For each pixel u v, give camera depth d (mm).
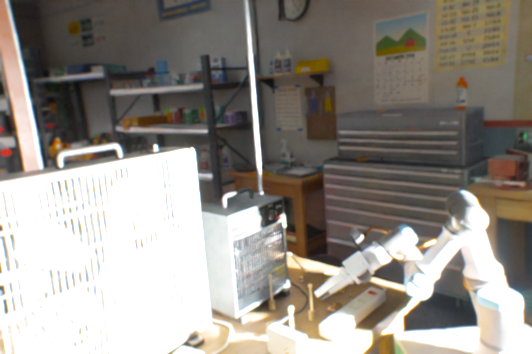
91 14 6137
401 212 3078
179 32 5022
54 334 998
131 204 1164
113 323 1097
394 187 3076
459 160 2881
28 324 1016
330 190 3438
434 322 2920
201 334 1314
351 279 1348
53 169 1020
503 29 2930
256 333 1295
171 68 5240
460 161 2894
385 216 3130
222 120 4412
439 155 2957
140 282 1363
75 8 6344
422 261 1207
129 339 1188
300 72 3756
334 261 3423
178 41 5064
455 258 2896
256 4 4215
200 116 5059
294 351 1132
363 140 3270
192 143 5247
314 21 3827
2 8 2695
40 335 975
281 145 4153
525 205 2450
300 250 3722
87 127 6838
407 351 1294
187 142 5307
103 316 1286
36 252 953
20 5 6925
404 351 1308
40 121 6336
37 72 6643
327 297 1473
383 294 1408
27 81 6434
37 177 943
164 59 5294
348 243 3384
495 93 3020
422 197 2926
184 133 4273
